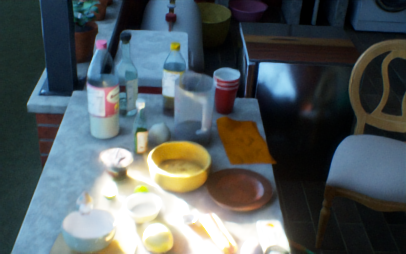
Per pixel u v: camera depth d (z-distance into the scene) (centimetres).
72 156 176.6
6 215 282.7
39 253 139.9
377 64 474.0
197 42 354.1
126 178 168.6
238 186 167.5
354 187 251.7
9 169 315.6
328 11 558.6
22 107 375.2
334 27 329.0
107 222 147.6
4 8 530.5
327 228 289.6
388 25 534.9
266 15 560.2
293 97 294.8
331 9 547.7
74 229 146.1
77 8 229.8
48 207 155.0
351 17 550.7
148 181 168.1
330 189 255.8
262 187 166.5
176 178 160.6
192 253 143.3
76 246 137.0
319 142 310.3
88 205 145.5
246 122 201.3
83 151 179.4
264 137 193.8
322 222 266.5
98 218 148.6
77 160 174.9
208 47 476.4
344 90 293.9
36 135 347.2
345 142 276.5
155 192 163.8
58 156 176.1
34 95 216.6
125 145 183.9
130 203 154.4
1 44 459.9
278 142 309.2
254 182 169.1
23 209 287.4
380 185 247.9
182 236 148.5
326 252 274.3
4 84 401.3
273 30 318.4
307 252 271.2
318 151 313.5
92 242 136.3
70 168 171.1
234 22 537.5
